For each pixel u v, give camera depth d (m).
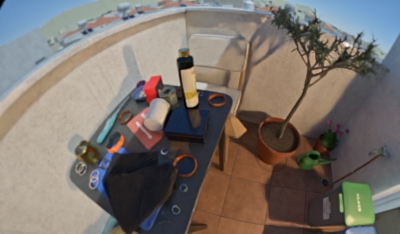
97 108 0.360
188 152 0.378
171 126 0.368
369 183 0.691
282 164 1.202
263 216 0.917
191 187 0.321
